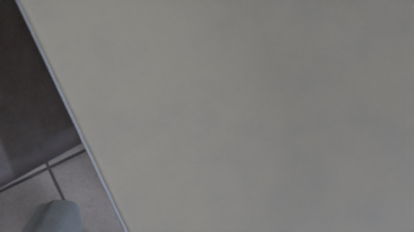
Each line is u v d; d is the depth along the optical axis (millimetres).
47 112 674
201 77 367
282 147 354
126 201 370
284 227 350
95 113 378
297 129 353
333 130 349
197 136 364
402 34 346
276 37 360
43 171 1143
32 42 684
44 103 675
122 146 373
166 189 365
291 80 356
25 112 679
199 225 360
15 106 682
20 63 685
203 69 367
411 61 343
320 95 352
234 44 364
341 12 353
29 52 684
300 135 352
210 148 362
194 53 369
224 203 358
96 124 378
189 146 365
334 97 350
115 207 372
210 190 360
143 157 370
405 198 338
